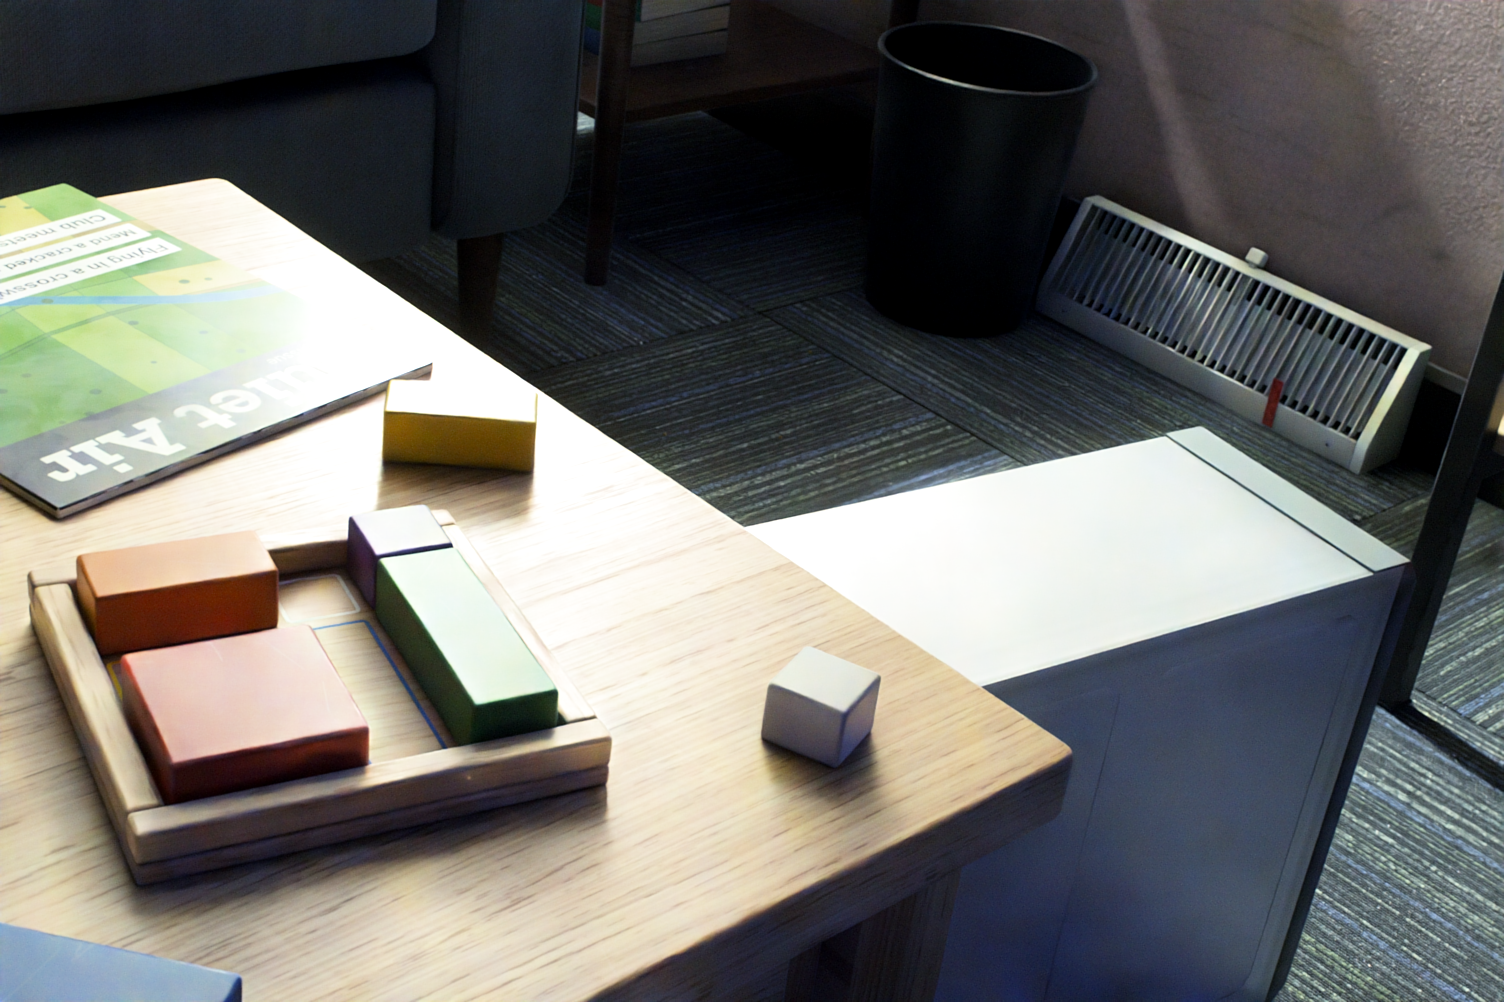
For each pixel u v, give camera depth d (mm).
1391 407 1996
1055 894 1135
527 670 687
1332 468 2020
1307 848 1264
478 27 1771
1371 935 1411
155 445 839
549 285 2168
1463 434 1544
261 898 624
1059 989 1184
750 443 1918
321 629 735
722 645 772
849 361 2096
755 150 2594
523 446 860
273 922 615
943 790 712
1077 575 1114
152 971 558
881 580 1084
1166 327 2156
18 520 788
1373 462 2023
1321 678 1180
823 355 2101
